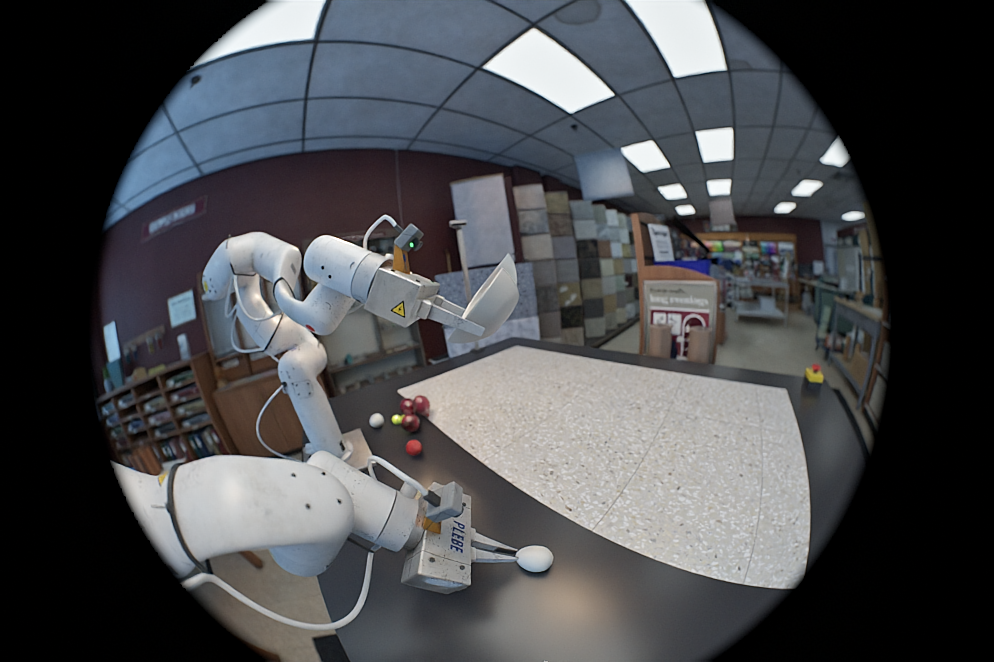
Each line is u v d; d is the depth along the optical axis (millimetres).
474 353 1373
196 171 706
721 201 3235
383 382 1091
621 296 4070
